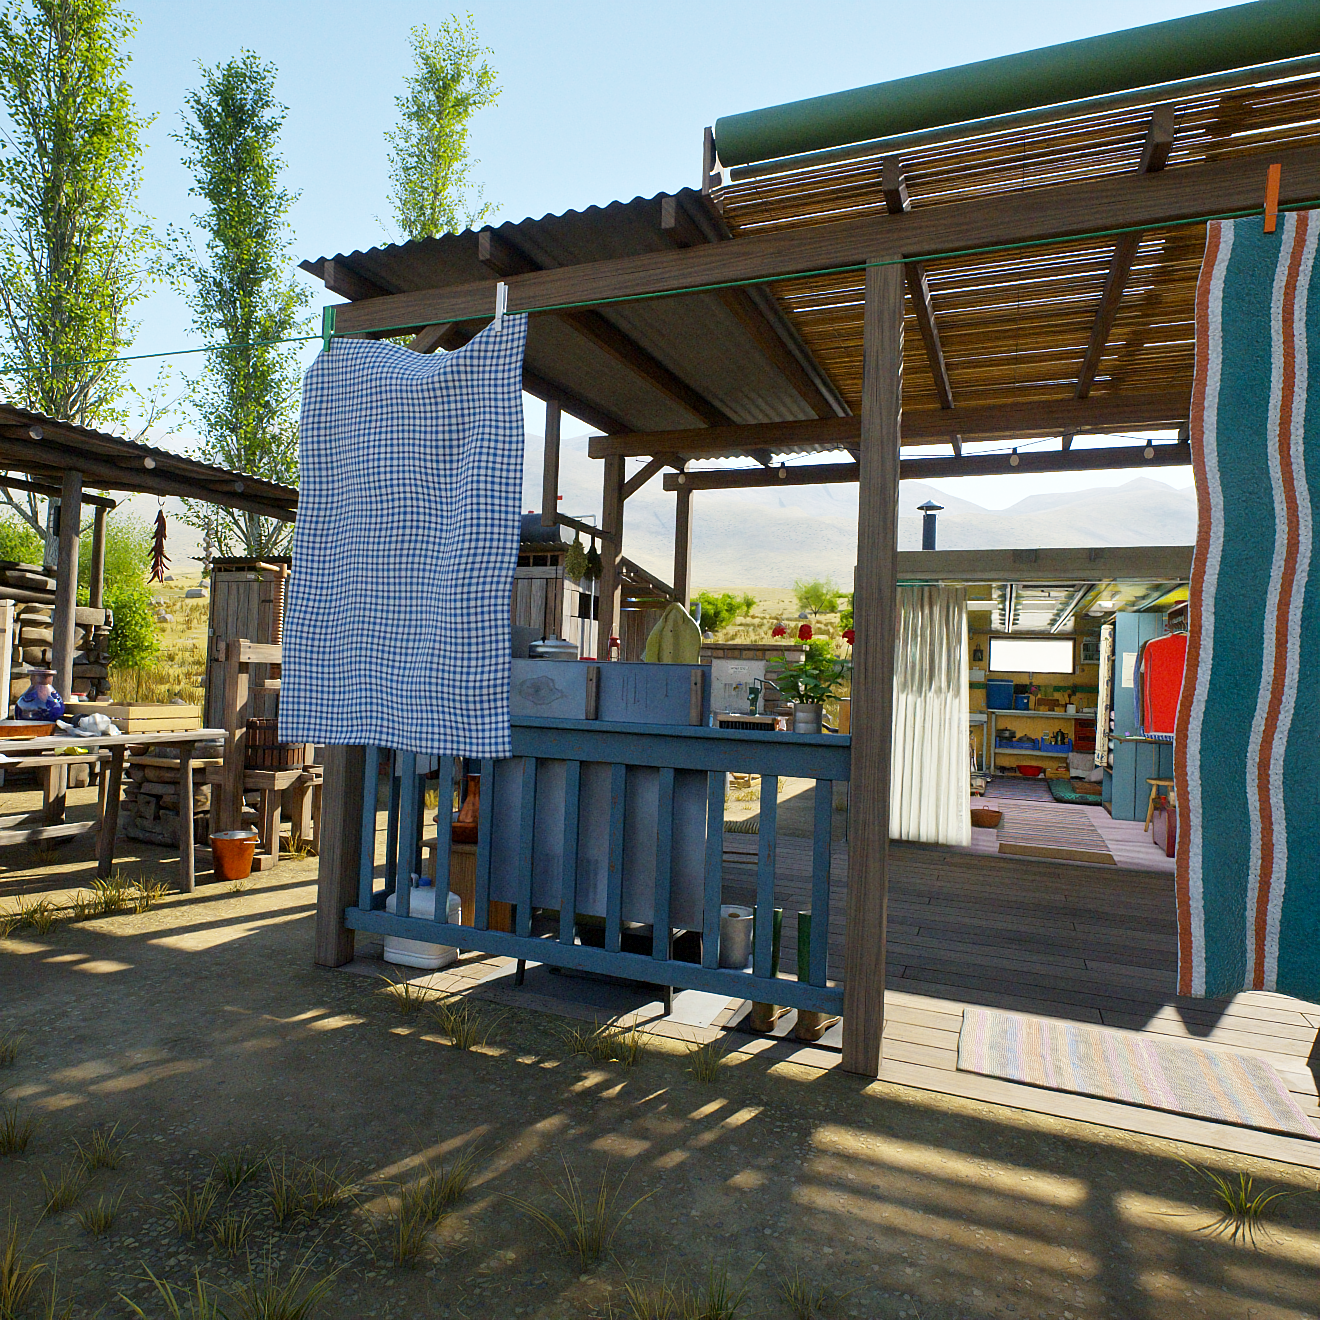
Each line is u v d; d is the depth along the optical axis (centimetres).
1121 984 318.0
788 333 372.5
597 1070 233.6
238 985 285.5
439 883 293.6
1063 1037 265.7
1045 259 292.6
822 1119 211.7
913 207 258.8
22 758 425.5
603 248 292.2
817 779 247.2
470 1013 269.4
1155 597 639.4
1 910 359.2
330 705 140.5
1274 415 93.4
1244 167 211.5
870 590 239.7
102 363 956.7
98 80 992.2
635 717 275.0
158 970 296.6
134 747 505.7
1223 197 213.0
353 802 310.5
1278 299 93.8
